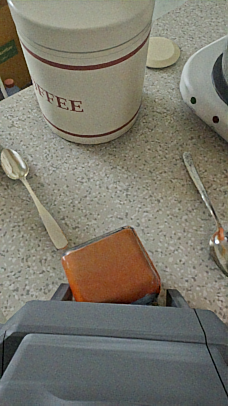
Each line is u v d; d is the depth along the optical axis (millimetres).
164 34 391
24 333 118
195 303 231
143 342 114
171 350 110
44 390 89
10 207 275
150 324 122
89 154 303
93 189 282
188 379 95
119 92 255
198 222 263
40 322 121
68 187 284
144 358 104
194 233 258
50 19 201
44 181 288
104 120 277
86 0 210
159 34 391
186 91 309
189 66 316
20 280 243
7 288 240
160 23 402
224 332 119
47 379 93
